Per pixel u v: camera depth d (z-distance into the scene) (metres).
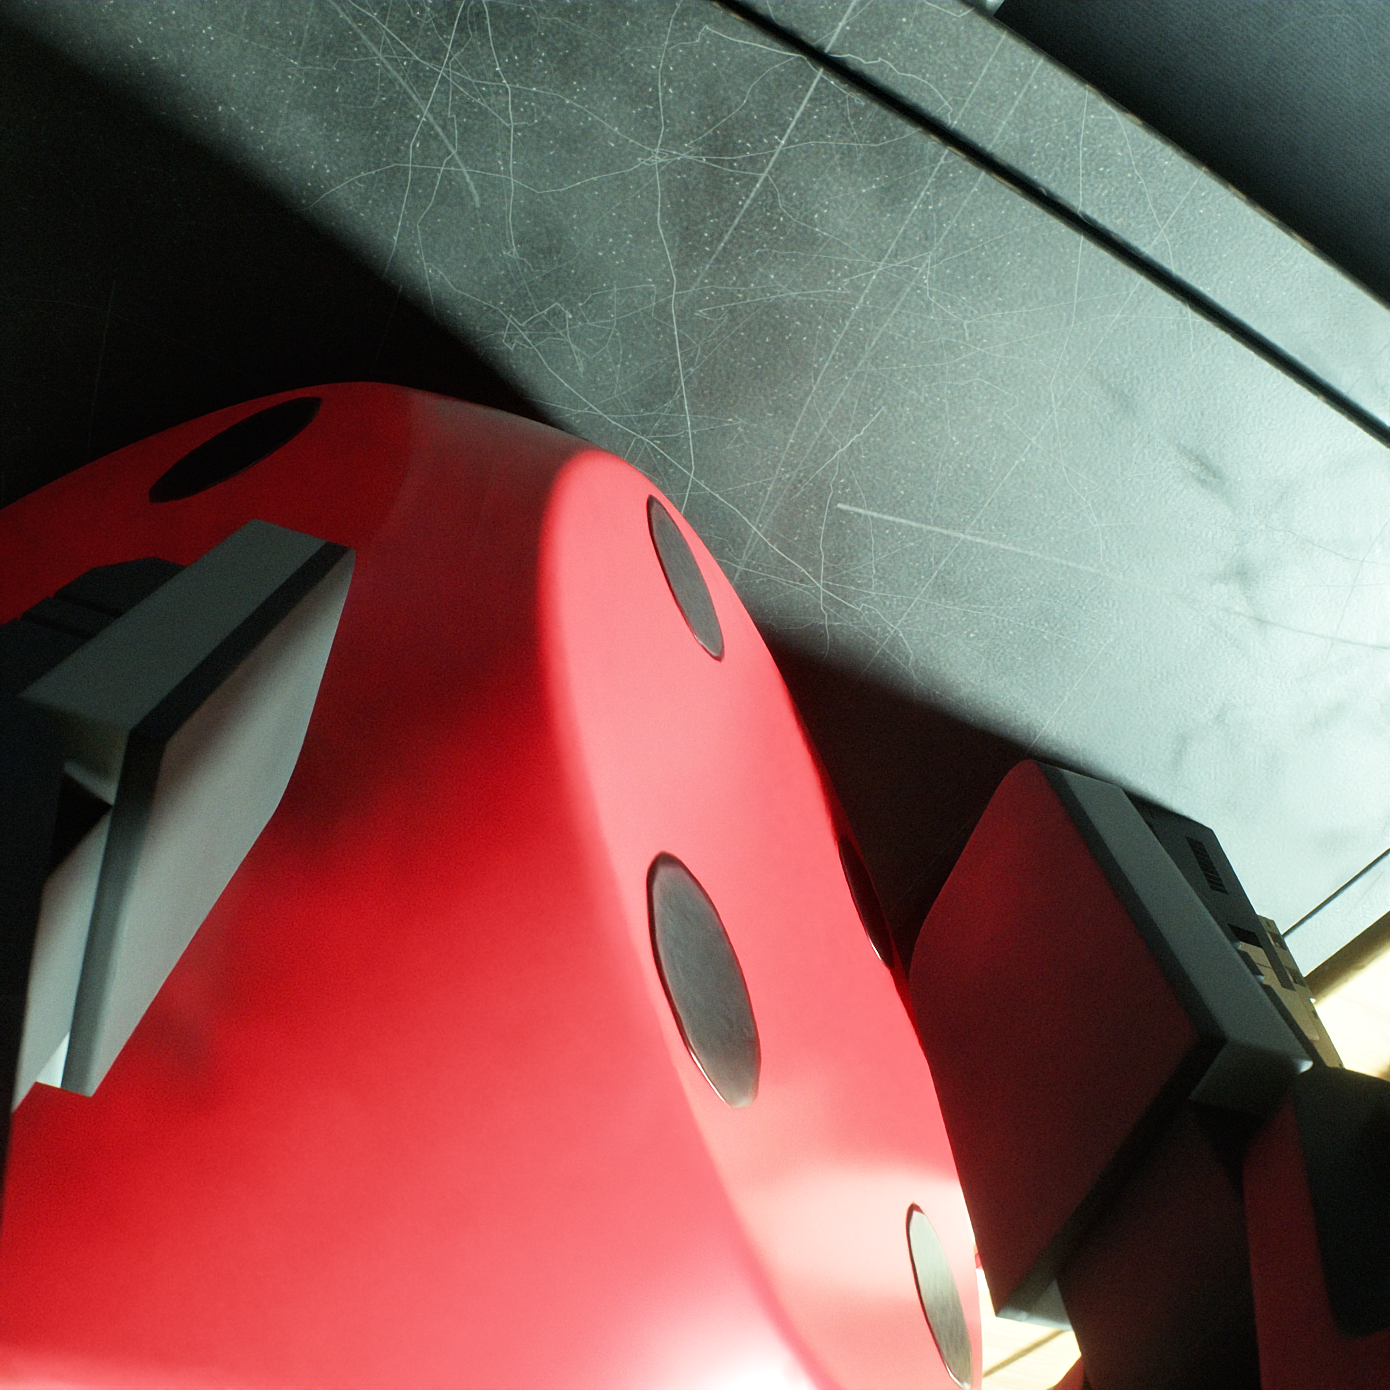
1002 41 0.179
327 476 0.139
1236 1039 0.061
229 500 0.148
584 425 0.210
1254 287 0.203
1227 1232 0.055
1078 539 0.226
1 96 0.174
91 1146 0.084
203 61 0.173
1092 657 0.242
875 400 0.209
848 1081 0.156
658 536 0.173
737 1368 0.100
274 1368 0.084
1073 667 0.243
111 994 0.059
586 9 0.171
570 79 0.177
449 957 0.096
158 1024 0.088
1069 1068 0.071
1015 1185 0.072
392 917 0.096
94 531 0.162
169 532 0.148
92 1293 0.082
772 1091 0.124
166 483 0.166
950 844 0.270
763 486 0.218
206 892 0.075
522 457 0.140
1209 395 0.210
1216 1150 0.058
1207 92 0.996
